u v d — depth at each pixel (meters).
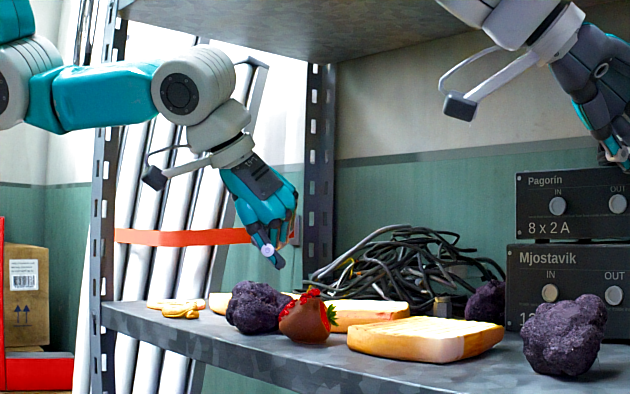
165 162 1.142
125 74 0.530
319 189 1.091
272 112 1.212
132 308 0.742
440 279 0.790
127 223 1.148
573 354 0.413
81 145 1.837
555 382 0.421
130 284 1.087
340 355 0.523
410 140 0.983
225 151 0.545
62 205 1.903
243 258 1.224
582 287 0.582
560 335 0.425
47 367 1.402
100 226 0.767
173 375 0.960
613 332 0.556
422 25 0.893
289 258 1.135
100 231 0.767
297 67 1.178
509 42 0.390
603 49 0.391
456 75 0.940
